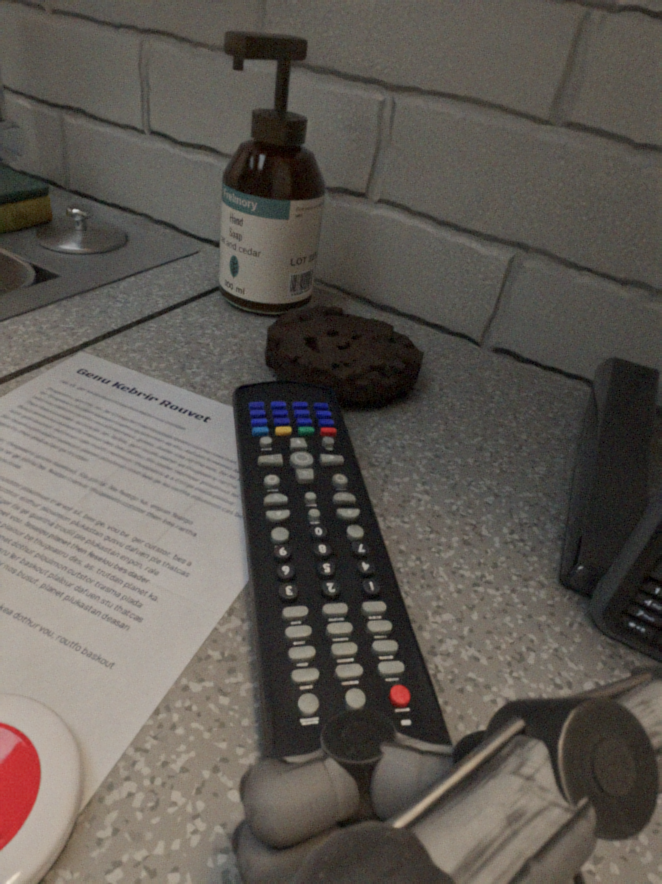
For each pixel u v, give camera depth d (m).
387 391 0.341
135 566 0.237
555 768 0.076
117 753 0.181
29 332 0.366
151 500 0.267
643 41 0.322
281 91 0.365
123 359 0.356
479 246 0.420
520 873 0.068
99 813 0.168
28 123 0.594
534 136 0.371
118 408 0.317
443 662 0.222
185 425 0.313
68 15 0.509
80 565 0.234
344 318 0.384
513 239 0.406
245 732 0.191
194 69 0.471
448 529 0.278
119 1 0.478
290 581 0.219
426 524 0.279
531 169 0.380
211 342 0.386
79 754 0.171
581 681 0.223
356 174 0.442
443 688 0.213
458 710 0.207
